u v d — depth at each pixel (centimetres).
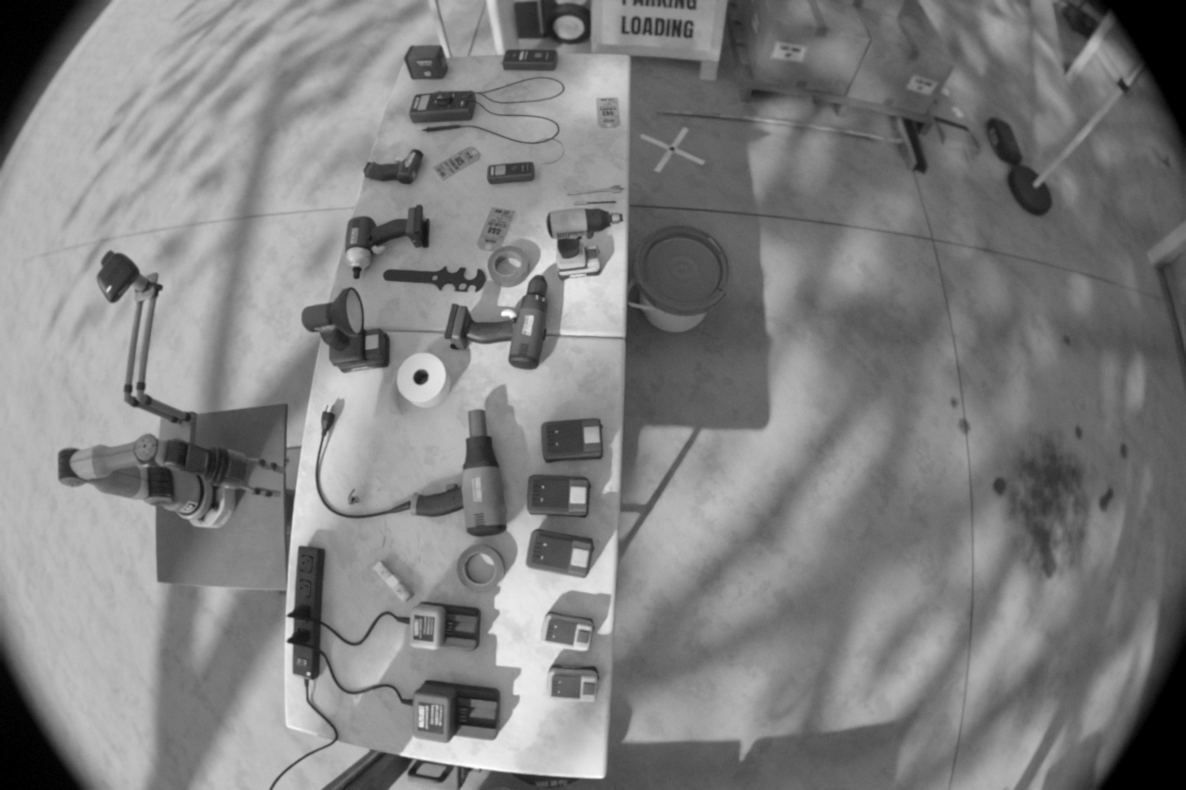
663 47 219.1
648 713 158.2
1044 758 139.3
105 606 162.7
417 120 132.4
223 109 238.6
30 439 184.0
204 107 240.9
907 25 187.5
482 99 135.9
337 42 249.1
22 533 169.0
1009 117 236.0
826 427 184.6
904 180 216.8
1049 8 298.6
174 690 154.6
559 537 97.6
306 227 211.0
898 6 181.6
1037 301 199.9
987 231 210.1
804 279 201.2
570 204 124.9
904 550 171.3
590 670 93.0
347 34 250.9
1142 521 167.3
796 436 183.8
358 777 112.0
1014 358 191.8
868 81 205.7
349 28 252.7
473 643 93.6
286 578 102.9
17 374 195.0
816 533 174.1
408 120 134.4
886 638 162.5
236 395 189.8
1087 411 184.3
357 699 93.9
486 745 91.8
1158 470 174.0
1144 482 172.9
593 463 107.8
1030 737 144.0
